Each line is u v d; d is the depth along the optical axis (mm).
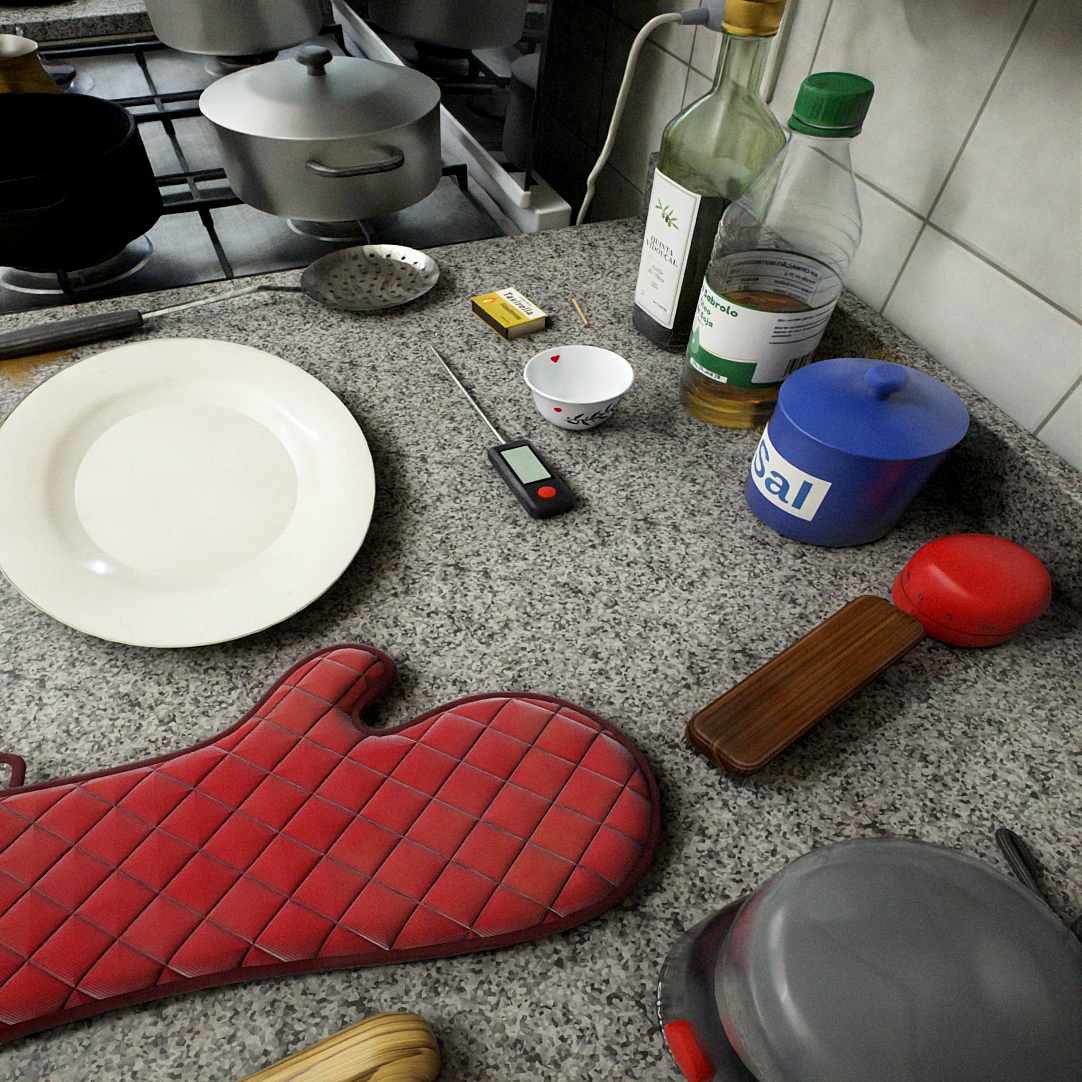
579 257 760
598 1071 344
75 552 506
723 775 430
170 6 1011
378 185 761
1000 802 422
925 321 559
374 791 396
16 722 446
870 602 452
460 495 560
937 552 467
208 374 617
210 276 799
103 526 531
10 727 444
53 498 538
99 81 1107
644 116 787
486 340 675
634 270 746
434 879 369
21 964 345
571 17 847
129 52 1089
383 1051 320
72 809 389
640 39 589
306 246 837
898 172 536
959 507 557
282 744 411
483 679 466
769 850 405
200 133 1006
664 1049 349
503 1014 357
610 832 384
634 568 520
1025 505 507
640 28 743
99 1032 351
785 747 399
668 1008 323
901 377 451
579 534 538
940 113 492
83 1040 349
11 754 419
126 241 750
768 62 597
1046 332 479
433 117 760
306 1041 350
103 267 805
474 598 503
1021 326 493
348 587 508
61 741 439
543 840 381
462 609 498
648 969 369
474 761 406
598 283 732
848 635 438
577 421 580
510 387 636
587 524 544
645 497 561
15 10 1179
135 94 1080
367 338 676
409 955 358
